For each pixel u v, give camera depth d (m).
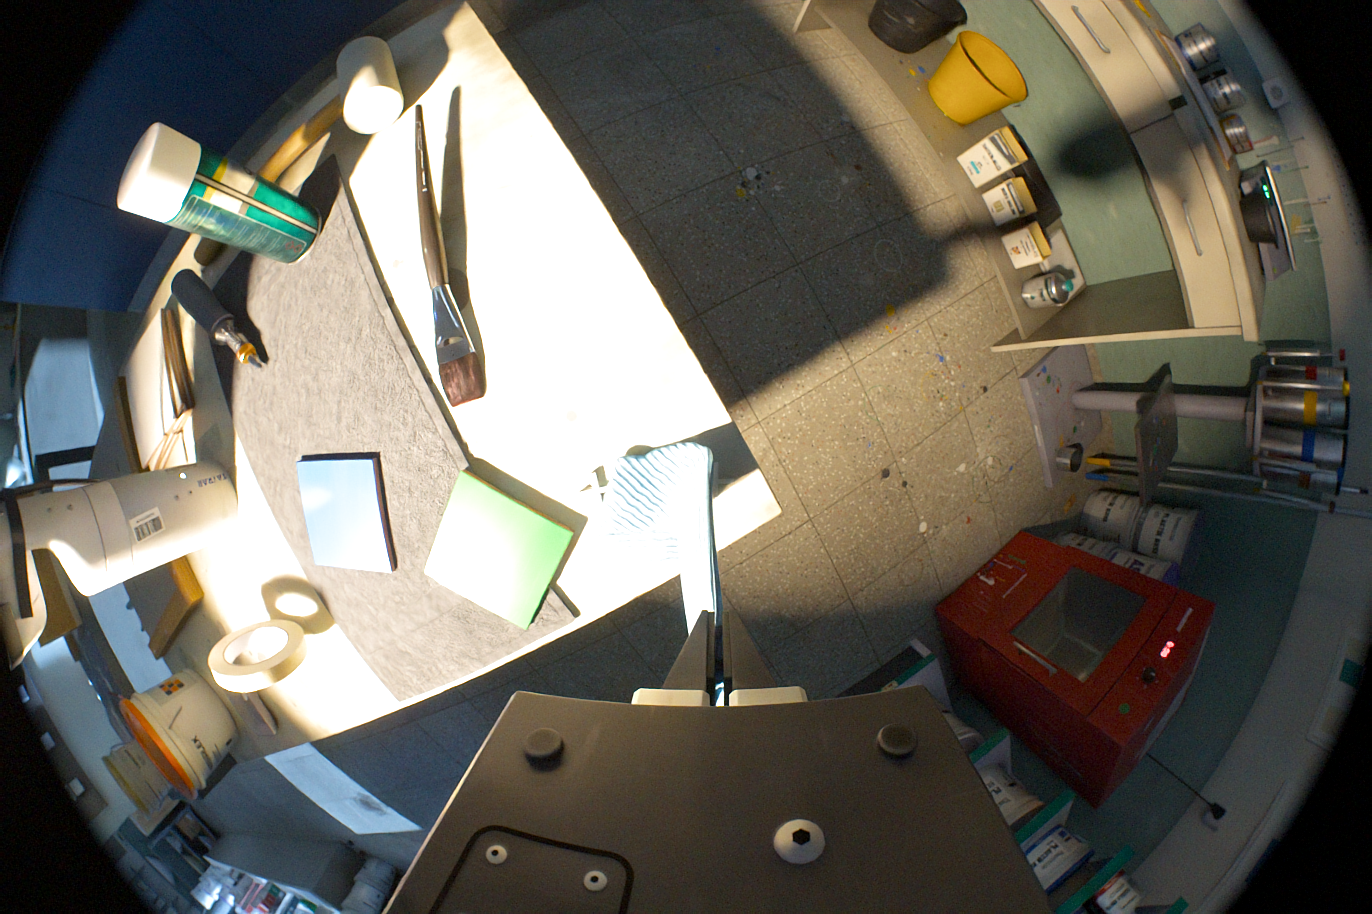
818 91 0.958
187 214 0.099
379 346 0.255
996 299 1.107
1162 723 0.431
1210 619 0.391
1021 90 0.663
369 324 0.252
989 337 1.119
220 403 0.238
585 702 0.056
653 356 0.285
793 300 1.037
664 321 0.283
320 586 0.270
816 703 0.054
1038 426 1.149
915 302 1.075
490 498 0.272
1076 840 0.358
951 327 1.098
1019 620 0.889
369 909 0.798
